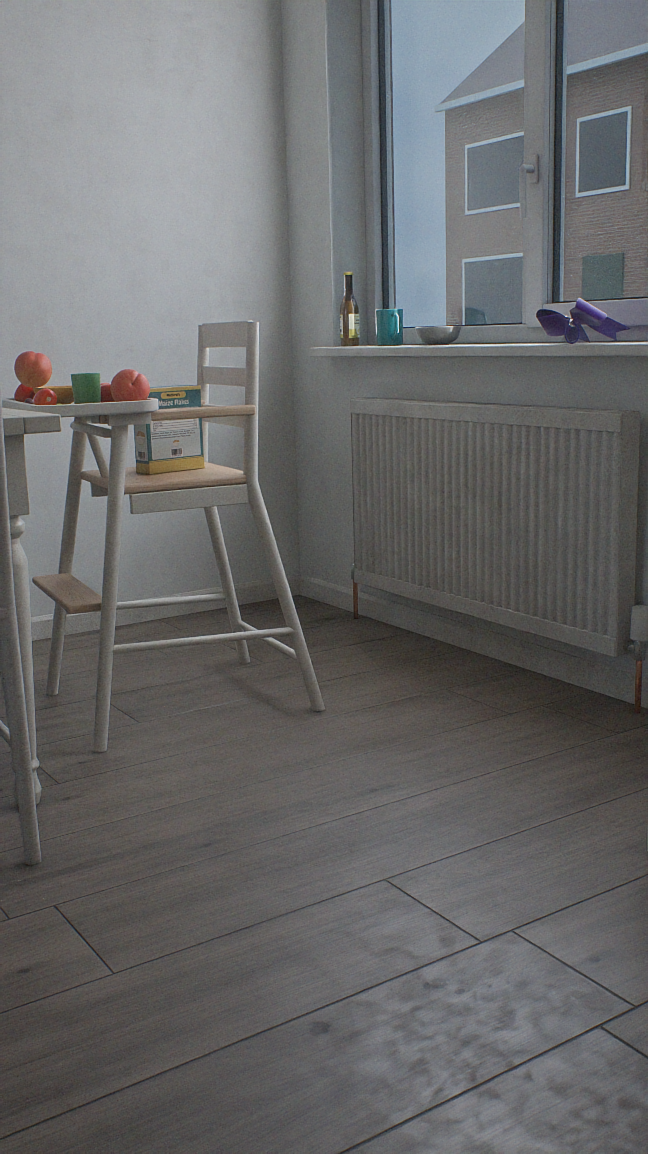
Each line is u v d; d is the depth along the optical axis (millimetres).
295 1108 1319
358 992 1548
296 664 3104
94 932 1726
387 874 1884
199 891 1845
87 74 3263
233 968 1616
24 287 3262
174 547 3662
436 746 2459
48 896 1843
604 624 2641
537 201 2899
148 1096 1348
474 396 3046
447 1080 1361
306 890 1837
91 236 3347
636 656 2597
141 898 1827
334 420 3632
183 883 1873
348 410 3558
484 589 2992
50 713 2754
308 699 2802
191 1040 1453
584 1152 1235
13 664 1905
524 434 2775
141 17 3323
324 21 3379
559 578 2742
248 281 3654
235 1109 1321
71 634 3495
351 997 1537
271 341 3736
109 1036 1467
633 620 2579
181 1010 1519
